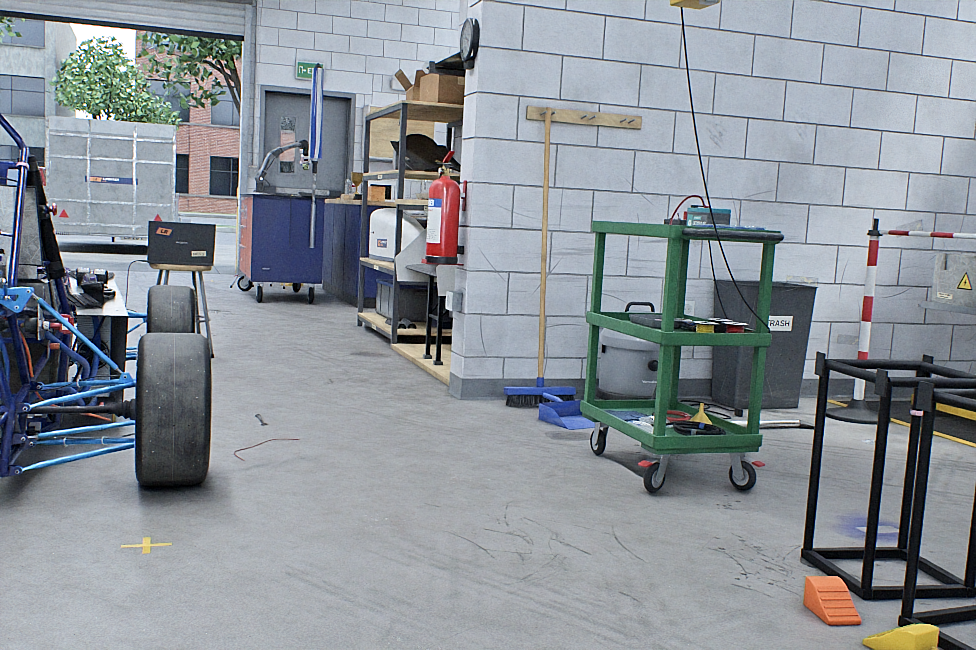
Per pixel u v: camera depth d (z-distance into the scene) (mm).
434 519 2796
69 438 3006
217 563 2366
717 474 3479
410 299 6764
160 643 1927
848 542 2795
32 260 3151
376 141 11305
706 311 4946
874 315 5264
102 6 10466
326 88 11366
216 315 7395
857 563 2621
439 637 2024
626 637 2074
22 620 1995
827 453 3906
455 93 6168
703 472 3497
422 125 11445
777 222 5006
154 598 2140
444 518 2810
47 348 3171
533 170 4568
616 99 4650
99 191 13886
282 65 11183
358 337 6595
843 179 5094
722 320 3361
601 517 2901
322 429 3838
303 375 5020
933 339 5405
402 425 3987
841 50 4991
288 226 8407
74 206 13811
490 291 4580
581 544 2651
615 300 4783
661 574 2458
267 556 2431
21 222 3015
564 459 3574
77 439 3005
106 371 3761
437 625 2082
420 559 2469
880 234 4565
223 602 2139
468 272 4536
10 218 3132
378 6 11428
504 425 4094
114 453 3314
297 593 2211
